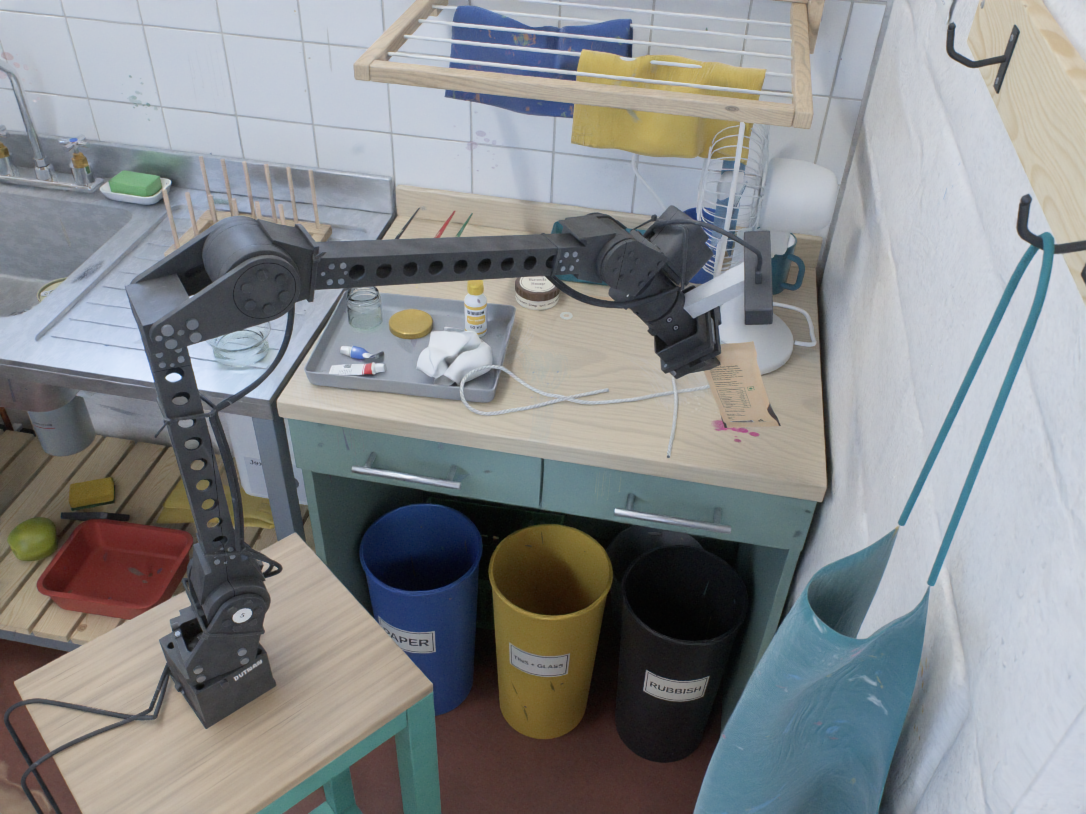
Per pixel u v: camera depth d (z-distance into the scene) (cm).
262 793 102.4
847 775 85.3
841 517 124.6
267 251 80.0
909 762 80.7
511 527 230.4
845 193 163.2
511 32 142.1
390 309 159.3
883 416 110.4
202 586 100.4
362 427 140.6
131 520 220.9
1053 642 57.3
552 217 178.8
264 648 116.7
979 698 67.3
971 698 69.3
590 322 159.2
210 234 83.1
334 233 180.8
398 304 159.2
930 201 103.1
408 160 179.5
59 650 211.7
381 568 193.6
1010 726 61.3
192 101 180.4
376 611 184.4
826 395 151.4
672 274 109.1
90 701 110.3
